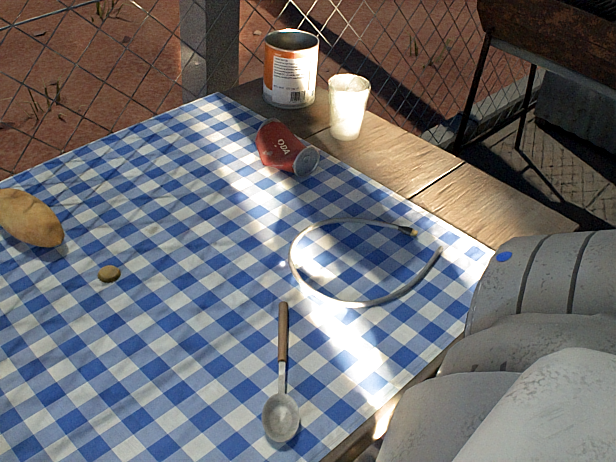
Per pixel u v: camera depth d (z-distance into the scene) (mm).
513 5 1763
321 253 868
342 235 900
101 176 975
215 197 950
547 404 135
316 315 779
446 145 2457
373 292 816
